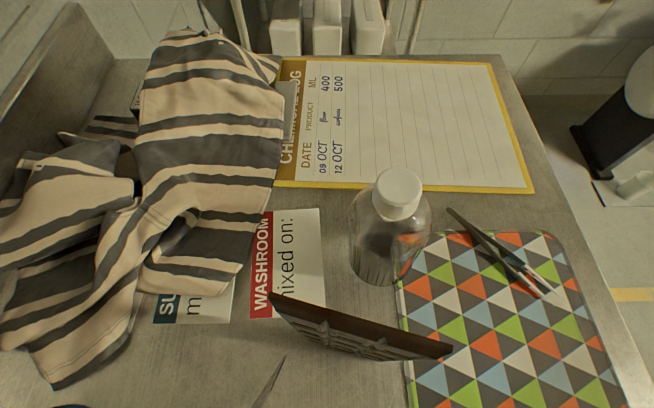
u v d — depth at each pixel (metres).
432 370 0.259
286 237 0.320
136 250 0.272
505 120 0.396
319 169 0.358
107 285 0.263
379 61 0.452
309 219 0.330
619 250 1.260
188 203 0.296
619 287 1.187
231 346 0.271
